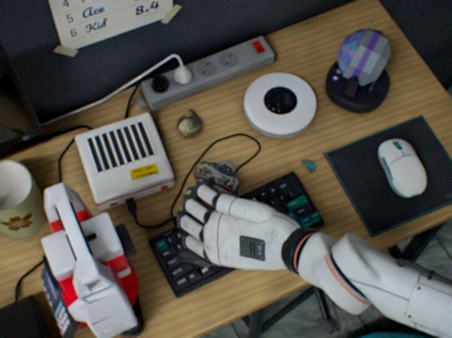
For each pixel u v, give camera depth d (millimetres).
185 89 1322
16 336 1043
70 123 1324
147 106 1342
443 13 1698
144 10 1185
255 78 1371
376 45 1226
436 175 1270
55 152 1296
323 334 1882
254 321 1641
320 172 1276
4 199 1248
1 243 1213
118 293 902
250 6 1319
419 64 1386
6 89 997
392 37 1417
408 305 799
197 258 1040
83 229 911
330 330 942
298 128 1291
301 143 1304
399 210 1238
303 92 1323
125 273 987
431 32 1756
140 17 1196
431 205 1242
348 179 1266
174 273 1163
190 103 1345
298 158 1289
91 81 1294
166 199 1251
